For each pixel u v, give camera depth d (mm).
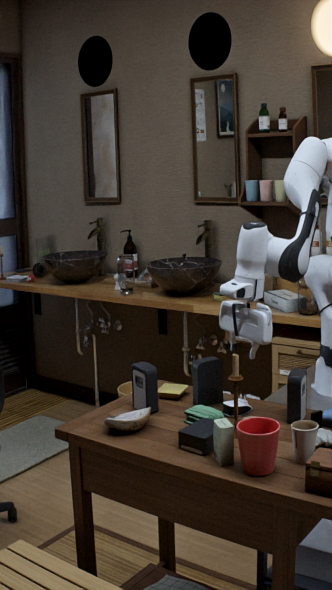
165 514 1720
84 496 1914
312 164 1995
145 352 4201
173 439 1795
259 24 3435
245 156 3594
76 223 4438
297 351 2940
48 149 4523
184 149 3834
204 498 1633
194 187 3798
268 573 2248
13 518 2995
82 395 4593
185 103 3790
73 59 4284
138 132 4025
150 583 2136
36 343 4839
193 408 1907
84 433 1856
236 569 2571
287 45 3353
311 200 1937
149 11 3863
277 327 3230
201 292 3594
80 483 1901
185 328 3597
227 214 3710
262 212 3564
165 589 2099
